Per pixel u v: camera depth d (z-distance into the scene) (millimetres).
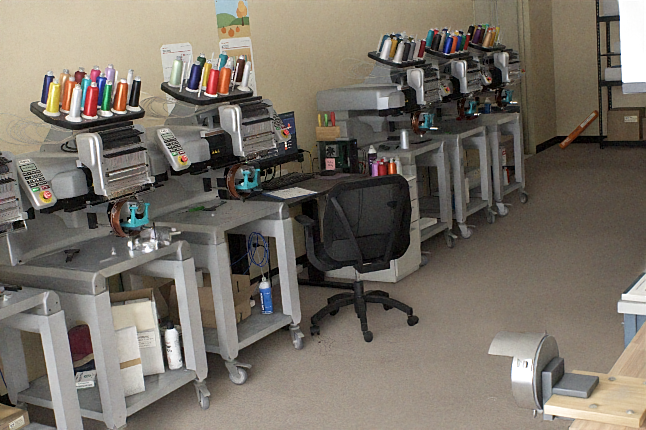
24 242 3865
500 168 7473
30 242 3914
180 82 4400
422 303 5438
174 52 5235
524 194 7949
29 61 4350
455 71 6728
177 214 4621
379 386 4248
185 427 3987
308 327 5190
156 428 4003
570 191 8337
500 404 3926
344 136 6296
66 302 3657
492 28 7628
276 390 4313
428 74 6192
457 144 6729
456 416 3849
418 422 3826
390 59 6108
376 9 7264
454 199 6978
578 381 1857
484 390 4090
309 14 6433
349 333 5025
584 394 1805
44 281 3715
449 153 6775
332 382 4349
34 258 3893
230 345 4360
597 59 10391
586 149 10696
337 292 5826
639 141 10347
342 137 5980
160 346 4089
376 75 6272
